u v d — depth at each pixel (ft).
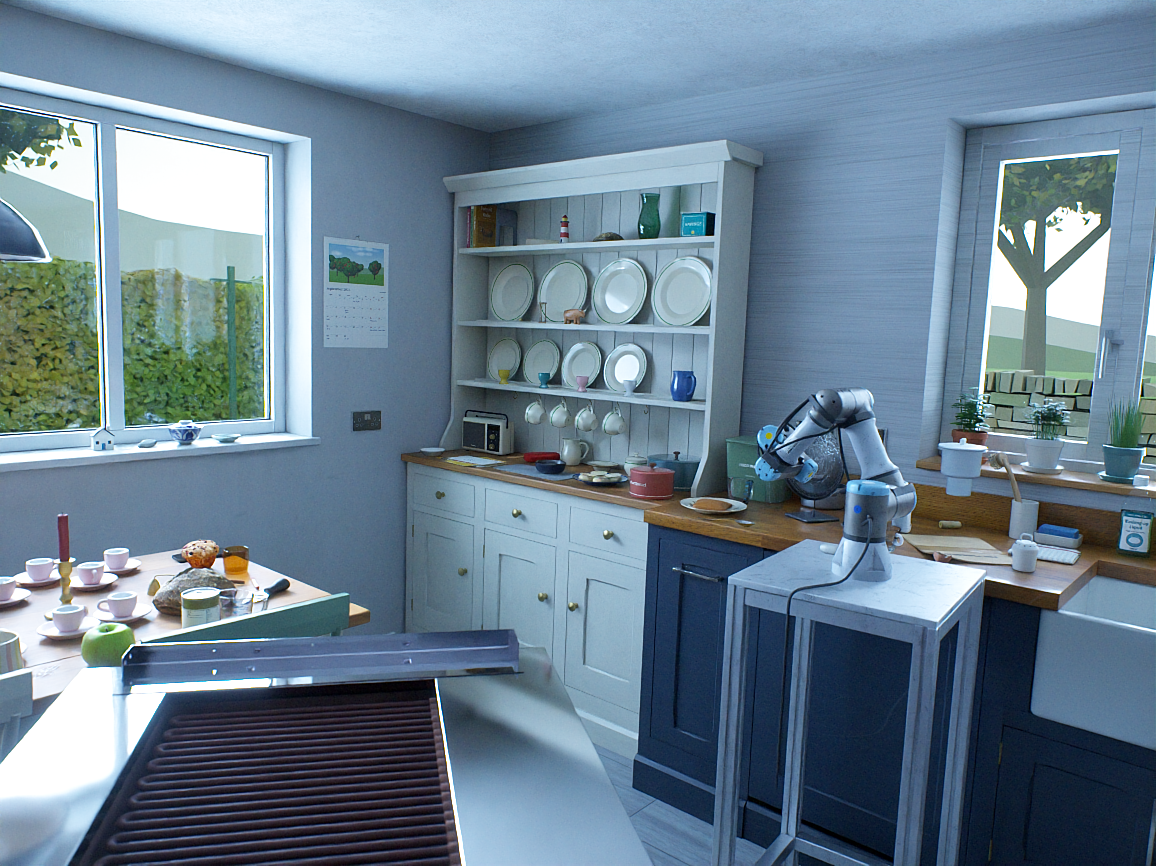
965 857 6.884
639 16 7.737
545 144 11.912
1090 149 8.200
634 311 10.762
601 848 2.892
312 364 10.821
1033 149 8.518
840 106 9.129
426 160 11.811
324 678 4.170
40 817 2.954
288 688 4.089
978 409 8.525
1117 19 7.402
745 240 9.760
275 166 10.810
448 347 12.462
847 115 9.086
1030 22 7.543
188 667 4.226
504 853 2.846
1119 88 7.486
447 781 3.463
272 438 10.678
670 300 10.485
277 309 11.038
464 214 12.205
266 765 3.572
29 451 9.045
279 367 11.146
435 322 12.232
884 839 7.319
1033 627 6.436
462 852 2.845
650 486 9.327
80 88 8.539
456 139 12.164
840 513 8.815
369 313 11.348
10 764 3.290
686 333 9.777
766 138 9.716
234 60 9.509
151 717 3.716
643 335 10.887
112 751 3.415
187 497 9.797
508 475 10.600
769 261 9.796
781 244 9.684
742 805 8.166
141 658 4.241
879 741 7.319
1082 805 6.328
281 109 10.149
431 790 3.394
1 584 6.662
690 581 8.487
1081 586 6.839
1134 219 7.974
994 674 6.642
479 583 11.212
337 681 4.141
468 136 12.322
